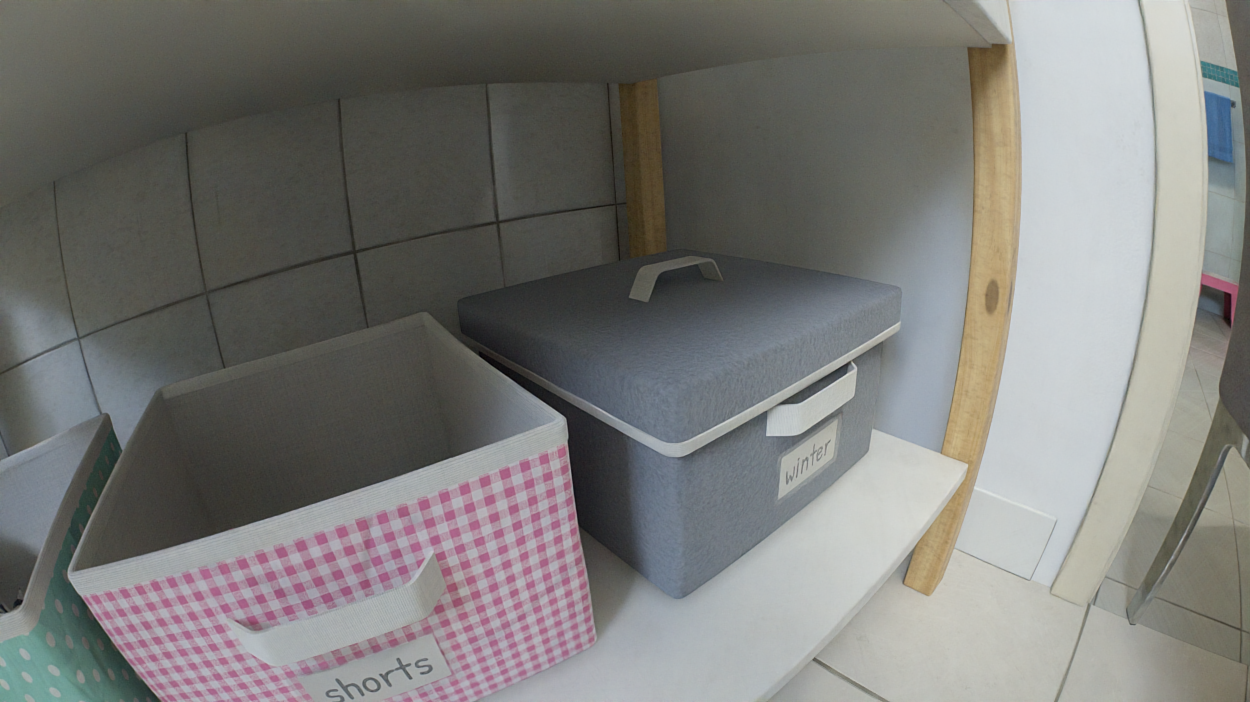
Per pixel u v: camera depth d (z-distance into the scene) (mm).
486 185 668
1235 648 197
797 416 334
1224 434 245
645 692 266
